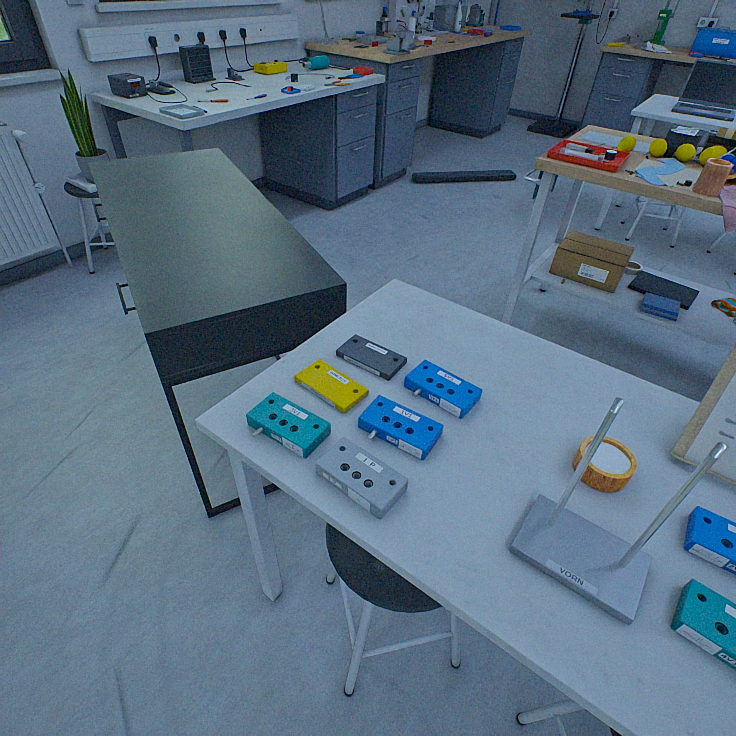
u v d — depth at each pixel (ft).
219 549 4.804
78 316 7.636
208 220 4.814
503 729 3.782
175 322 3.506
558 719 3.338
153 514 5.065
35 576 4.525
